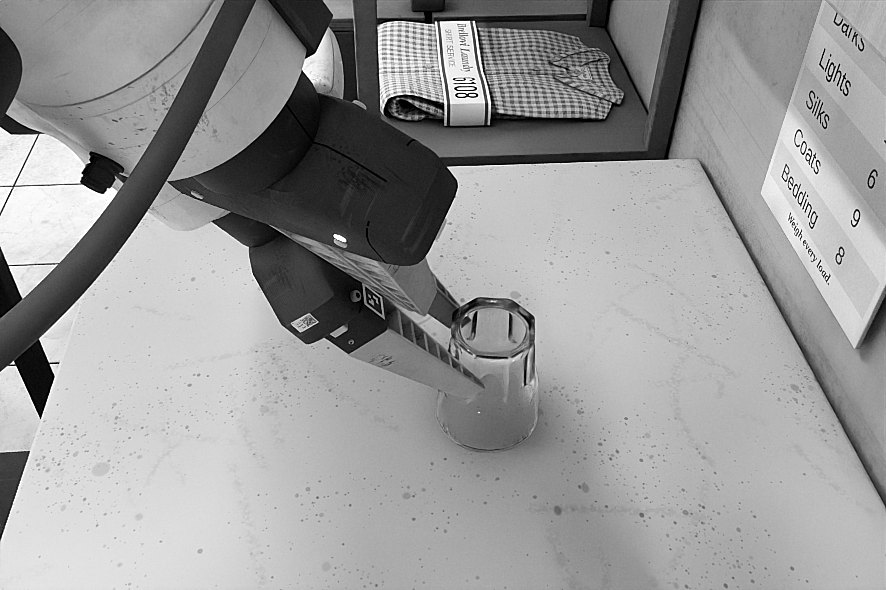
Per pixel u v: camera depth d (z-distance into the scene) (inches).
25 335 6.34
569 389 26.39
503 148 39.84
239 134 10.60
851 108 23.91
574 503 23.38
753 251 31.63
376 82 36.40
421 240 12.97
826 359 26.78
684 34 36.12
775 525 22.98
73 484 23.53
